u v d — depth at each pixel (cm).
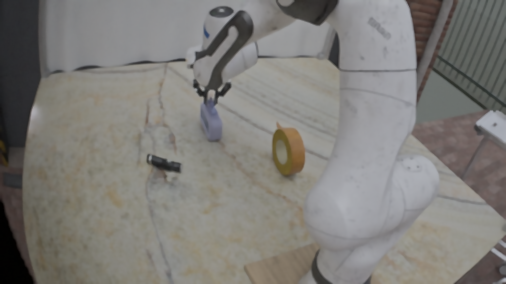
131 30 108.7
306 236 80.8
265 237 75.7
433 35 272.3
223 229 72.4
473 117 409.7
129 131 84.5
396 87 43.7
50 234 35.8
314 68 169.5
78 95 83.0
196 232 67.8
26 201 33.5
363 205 41.7
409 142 137.9
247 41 63.2
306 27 170.0
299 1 44.0
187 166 85.0
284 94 138.5
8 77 74.4
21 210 63.5
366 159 43.3
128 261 49.7
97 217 53.4
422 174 51.3
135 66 114.6
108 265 44.8
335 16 46.4
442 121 370.2
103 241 49.2
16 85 85.8
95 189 59.7
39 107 63.8
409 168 50.8
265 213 82.6
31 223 30.3
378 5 42.9
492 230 103.0
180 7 121.0
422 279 78.2
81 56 94.6
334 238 40.3
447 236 95.6
